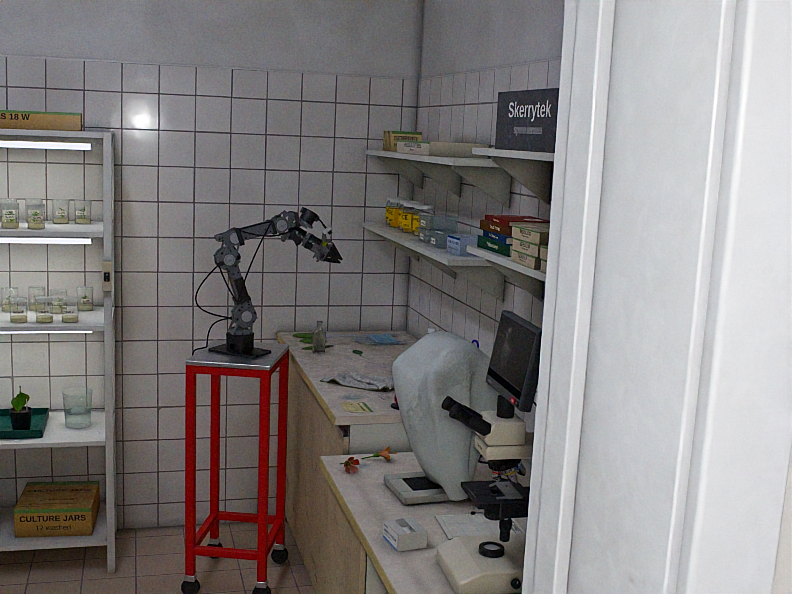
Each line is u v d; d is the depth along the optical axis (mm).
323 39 3993
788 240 522
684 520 552
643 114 582
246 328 3589
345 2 3990
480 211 3387
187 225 3970
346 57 4033
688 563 548
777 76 501
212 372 3397
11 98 3693
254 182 4014
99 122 3800
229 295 4071
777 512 554
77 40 3729
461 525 2440
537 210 2904
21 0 3646
